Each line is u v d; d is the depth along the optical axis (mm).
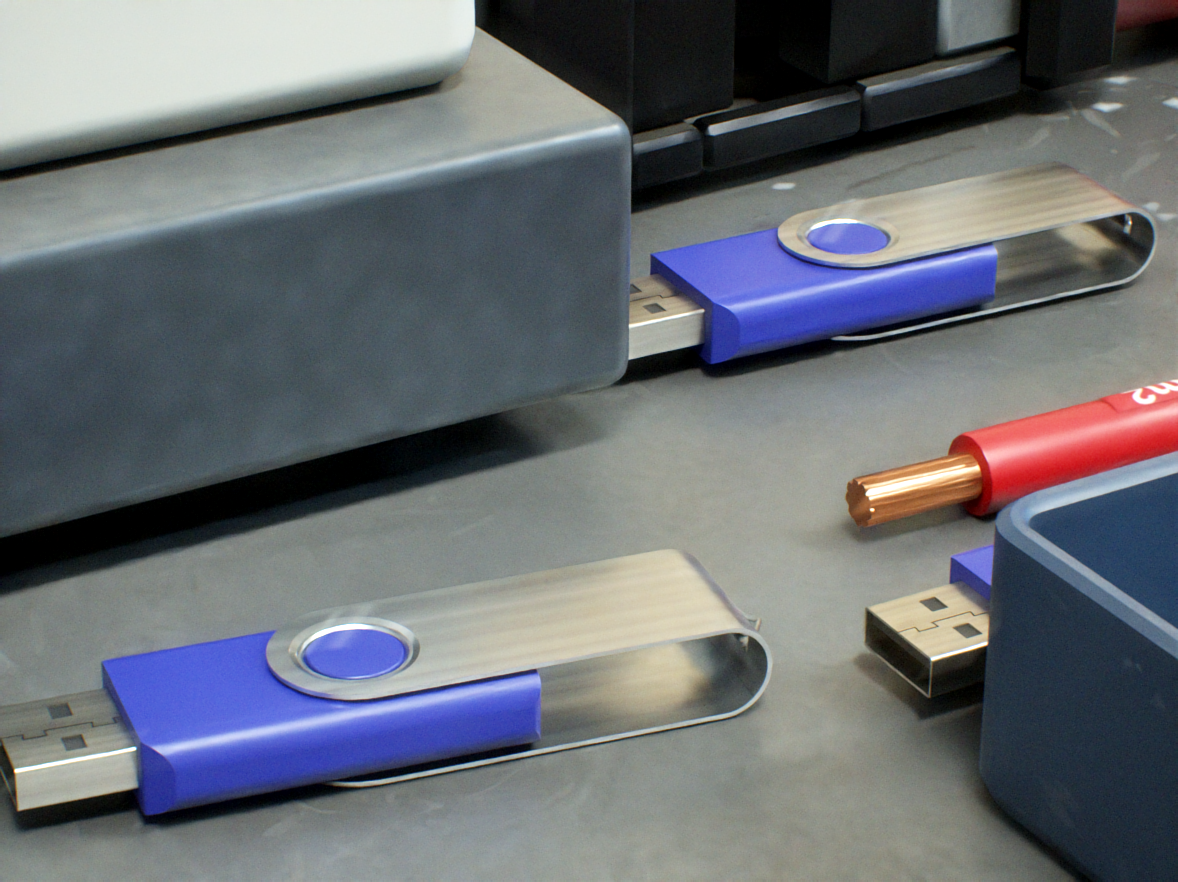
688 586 346
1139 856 308
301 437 371
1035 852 323
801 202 460
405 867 320
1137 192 464
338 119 376
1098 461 383
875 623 349
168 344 358
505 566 371
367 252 366
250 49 366
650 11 446
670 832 326
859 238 422
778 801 330
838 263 415
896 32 471
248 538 376
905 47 473
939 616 347
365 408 374
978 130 484
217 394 363
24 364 350
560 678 349
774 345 412
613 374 389
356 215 363
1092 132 483
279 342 365
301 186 361
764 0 481
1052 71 483
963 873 320
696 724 343
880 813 329
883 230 425
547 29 431
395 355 373
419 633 337
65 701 331
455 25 379
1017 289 432
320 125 375
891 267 417
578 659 334
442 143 370
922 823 327
